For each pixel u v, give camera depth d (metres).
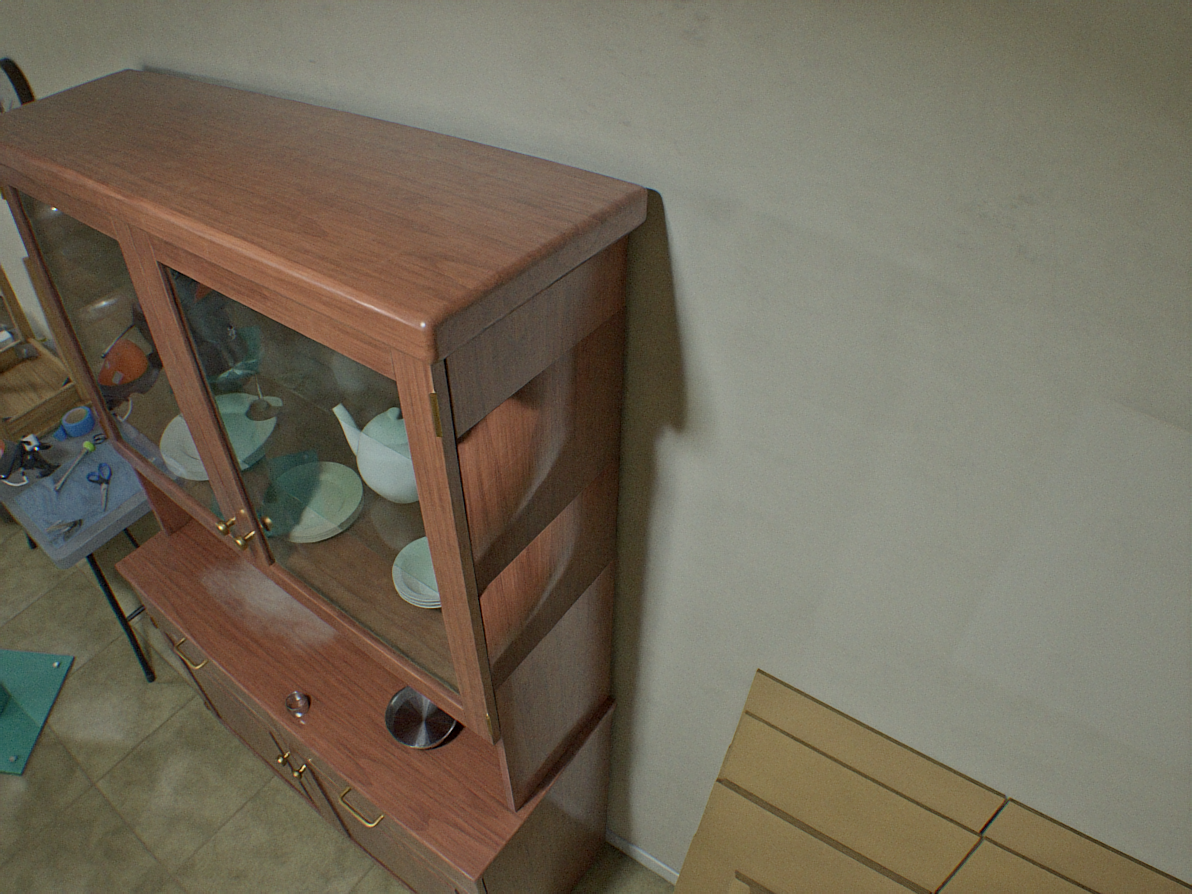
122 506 2.107
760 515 1.085
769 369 0.941
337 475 1.571
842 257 0.804
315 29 1.070
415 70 1.005
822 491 0.995
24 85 1.799
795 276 0.851
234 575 1.809
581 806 1.735
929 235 0.734
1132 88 0.553
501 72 0.927
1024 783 1.055
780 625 1.188
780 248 0.842
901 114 0.685
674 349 1.014
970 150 0.665
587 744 1.571
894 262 0.772
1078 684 0.905
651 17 0.775
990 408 0.792
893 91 0.678
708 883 1.616
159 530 3.027
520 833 1.437
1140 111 0.559
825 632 1.136
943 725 1.093
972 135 0.657
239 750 2.320
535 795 1.424
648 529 1.250
